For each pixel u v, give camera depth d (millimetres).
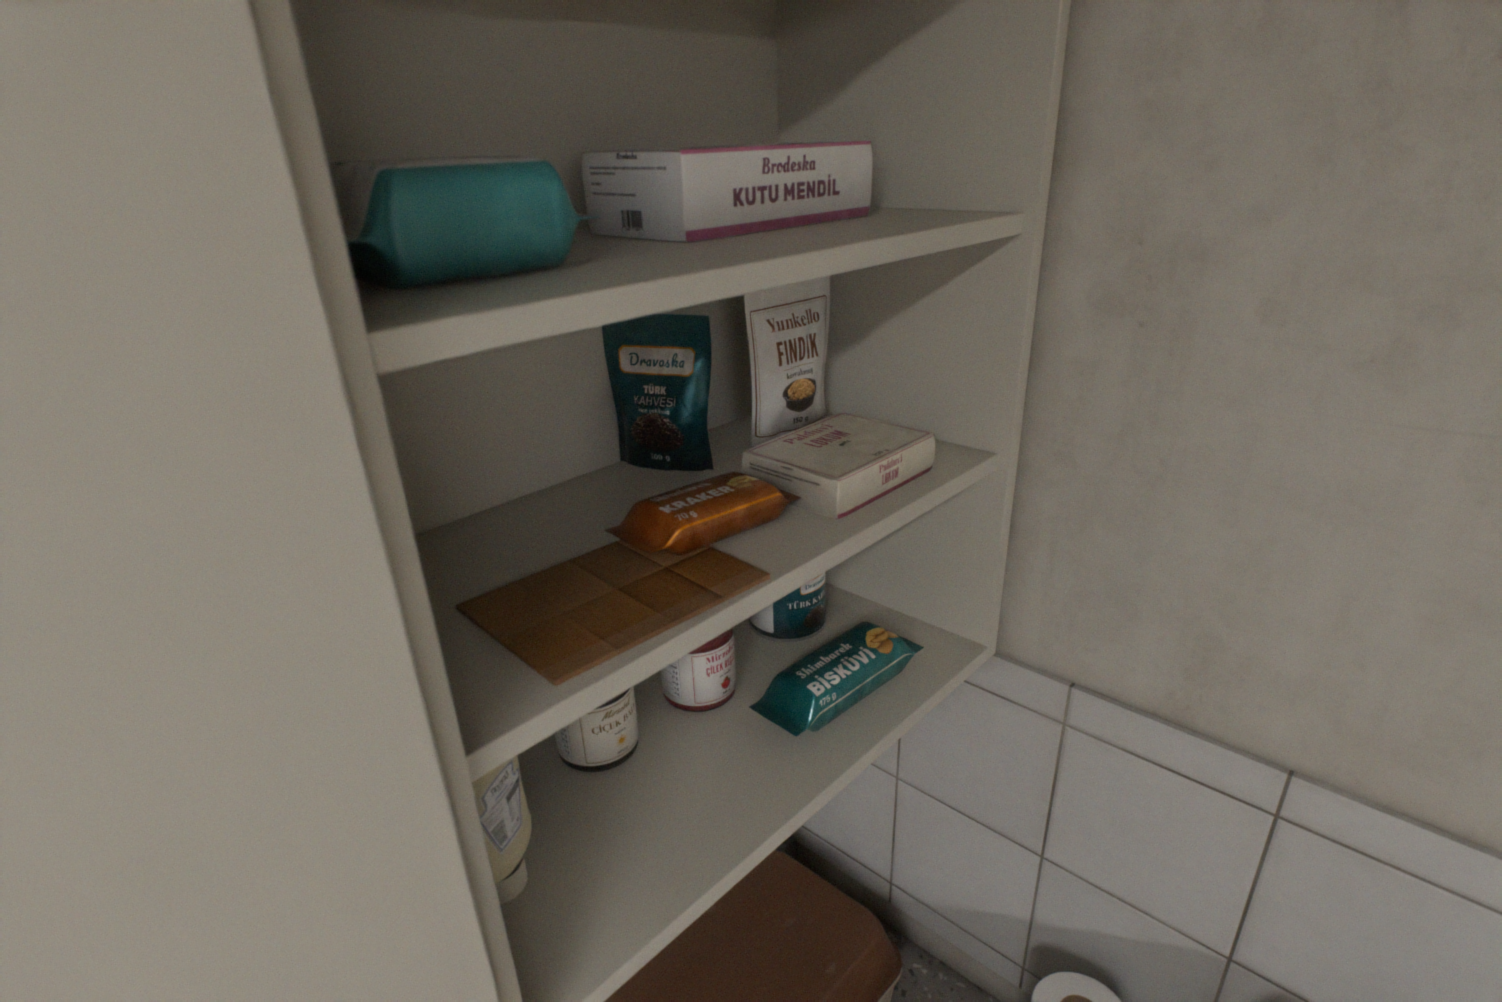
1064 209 712
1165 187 654
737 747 765
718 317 871
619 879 632
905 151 771
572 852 658
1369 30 543
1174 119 634
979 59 698
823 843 1254
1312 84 572
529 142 663
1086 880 933
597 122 703
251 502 293
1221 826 797
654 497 640
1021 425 803
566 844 665
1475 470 582
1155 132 646
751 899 1075
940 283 793
